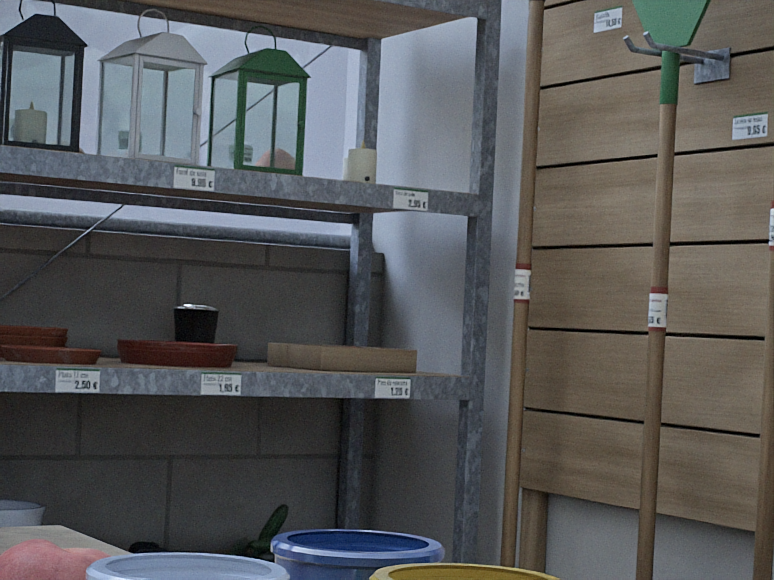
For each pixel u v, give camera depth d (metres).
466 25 3.203
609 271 2.705
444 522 3.178
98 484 3.086
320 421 3.352
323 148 3.467
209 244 3.211
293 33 3.284
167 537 3.165
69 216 3.105
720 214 2.479
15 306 2.995
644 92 2.651
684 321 2.538
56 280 3.038
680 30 2.443
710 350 2.483
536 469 2.853
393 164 3.419
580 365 2.760
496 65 2.988
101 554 0.769
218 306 3.223
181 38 2.788
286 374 2.749
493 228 3.085
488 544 3.044
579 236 2.781
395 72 3.432
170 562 0.725
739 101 2.456
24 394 3.005
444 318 3.217
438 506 3.200
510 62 3.065
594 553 2.770
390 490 3.360
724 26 2.493
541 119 2.895
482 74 2.978
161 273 3.155
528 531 2.893
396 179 3.405
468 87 3.185
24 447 3.006
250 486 3.264
